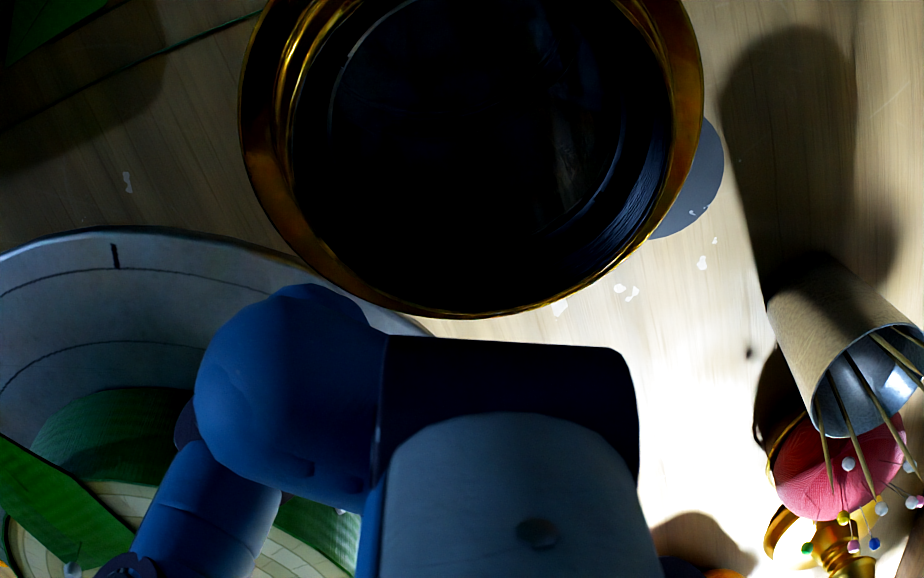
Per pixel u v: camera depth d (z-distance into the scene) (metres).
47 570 0.218
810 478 0.316
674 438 0.351
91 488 0.193
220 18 0.226
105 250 0.197
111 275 0.202
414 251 0.155
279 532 0.206
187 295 0.208
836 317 0.256
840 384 0.292
